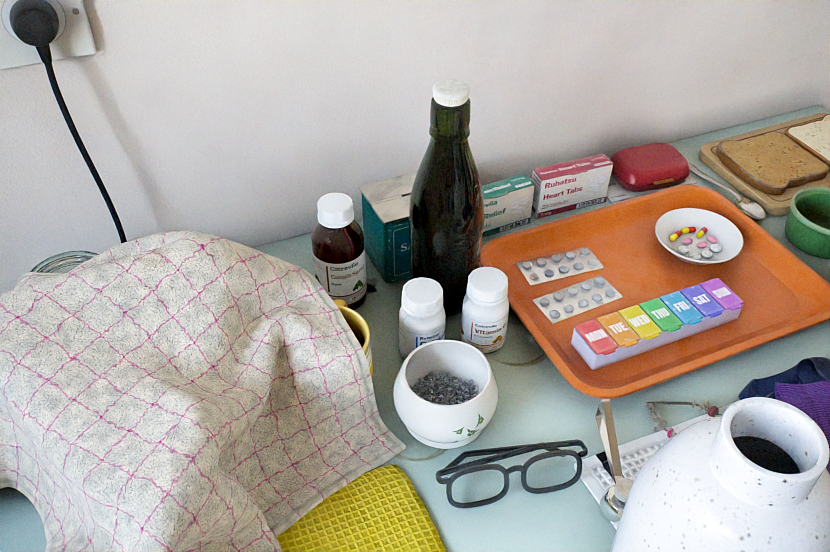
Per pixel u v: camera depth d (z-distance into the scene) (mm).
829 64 1137
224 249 669
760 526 479
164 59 755
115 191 822
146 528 519
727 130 1129
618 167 1013
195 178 850
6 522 670
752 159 1029
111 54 733
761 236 923
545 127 1000
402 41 843
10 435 634
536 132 999
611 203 1001
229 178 866
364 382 701
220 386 634
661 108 1060
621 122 1047
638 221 966
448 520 673
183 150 823
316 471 702
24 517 674
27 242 820
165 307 638
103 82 746
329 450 714
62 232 828
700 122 1107
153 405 574
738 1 993
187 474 539
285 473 694
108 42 725
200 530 548
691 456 516
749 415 512
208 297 652
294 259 920
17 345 589
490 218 936
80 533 581
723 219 936
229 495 577
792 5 1034
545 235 930
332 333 702
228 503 574
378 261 889
